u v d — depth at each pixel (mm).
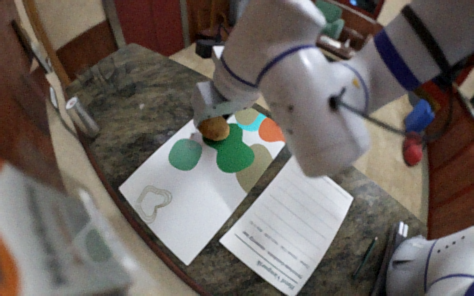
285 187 409
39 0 428
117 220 279
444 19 59
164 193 381
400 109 2135
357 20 2578
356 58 208
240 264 314
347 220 369
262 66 191
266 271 304
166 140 462
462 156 814
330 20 2659
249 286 288
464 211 566
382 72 170
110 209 290
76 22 941
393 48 140
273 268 308
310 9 150
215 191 395
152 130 477
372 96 192
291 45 170
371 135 1733
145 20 1601
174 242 324
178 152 442
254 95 296
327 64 173
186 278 280
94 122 429
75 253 67
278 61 175
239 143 468
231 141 470
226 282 291
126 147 440
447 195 885
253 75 215
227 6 2542
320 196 399
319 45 1996
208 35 2307
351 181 429
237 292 280
